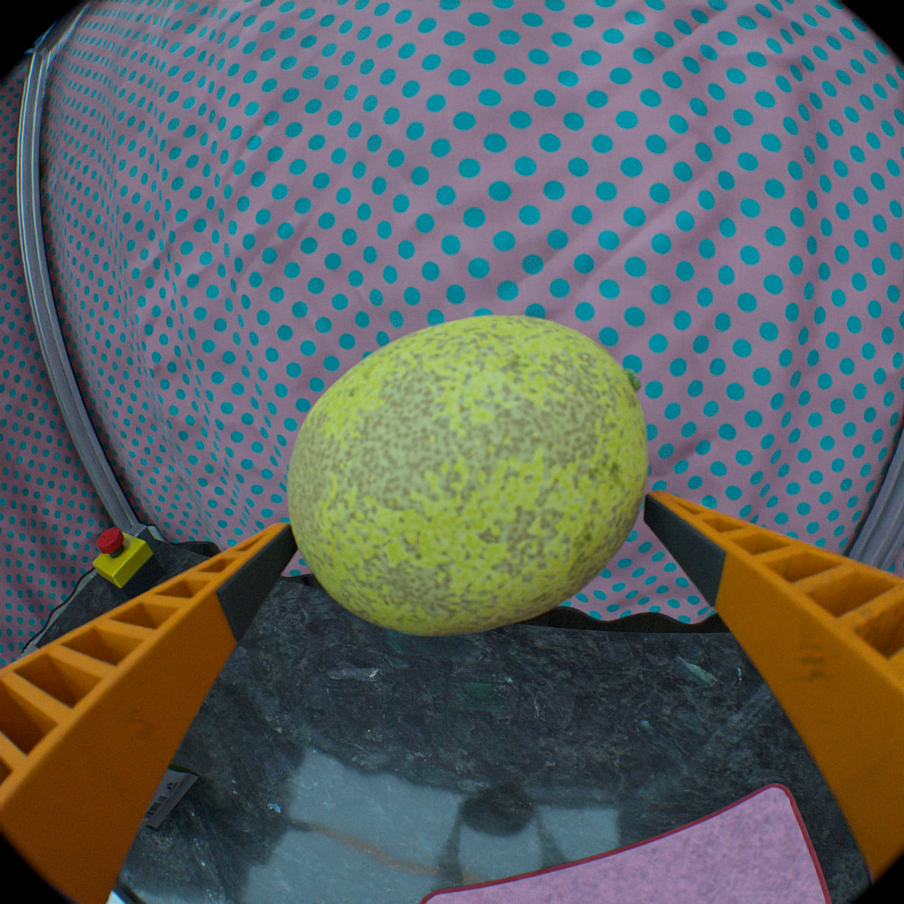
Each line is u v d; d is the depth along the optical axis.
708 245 0.169
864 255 0.128
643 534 0.271
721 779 0.178
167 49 0.131
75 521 0.385
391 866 0.162
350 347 0.262
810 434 0.202
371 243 0.218
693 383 0.211
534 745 0.239
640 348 0.206
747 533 0.064
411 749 0.244
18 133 0.135
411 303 0.224
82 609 0.346
